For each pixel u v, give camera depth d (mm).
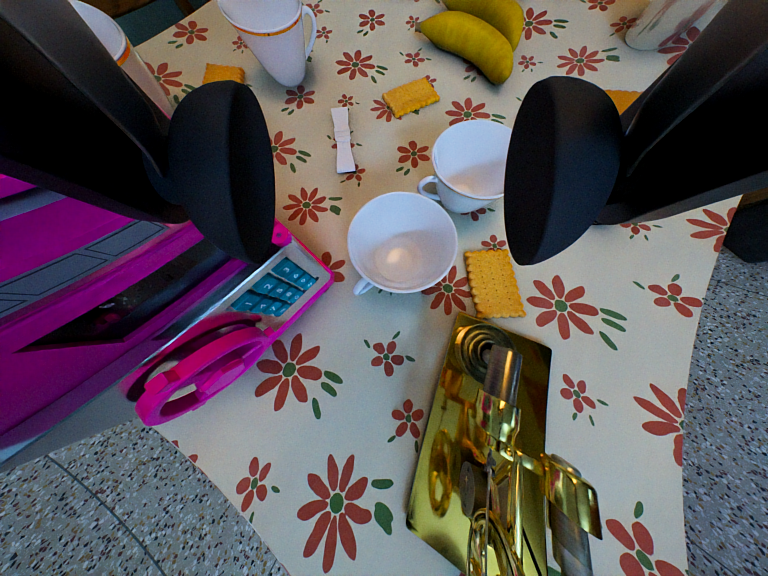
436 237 195
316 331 210
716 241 236
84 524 781
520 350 198
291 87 324
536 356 197
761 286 989
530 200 65
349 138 286
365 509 169
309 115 306
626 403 191
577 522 121
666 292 220
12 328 70
